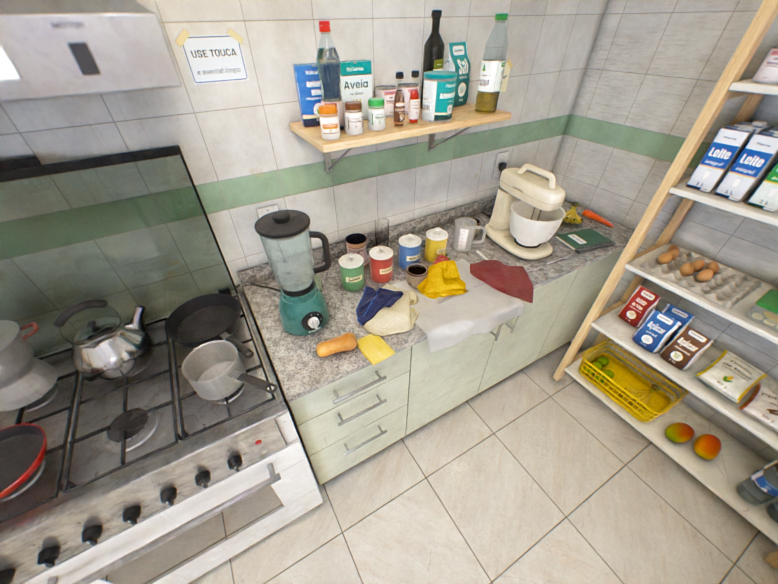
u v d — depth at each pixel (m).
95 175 0.911
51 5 0.423
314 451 1.251
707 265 1.321
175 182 1.015
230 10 0.857
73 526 0.761
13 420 0.910
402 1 1.041
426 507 1.487
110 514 0.800
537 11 1.293
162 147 0.909
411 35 1.112
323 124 0.891
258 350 1.090
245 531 1.211
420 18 1.096
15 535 0.696
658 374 1.738
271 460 1.023
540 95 1.548
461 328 1.143
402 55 1.135
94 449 0.844
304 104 0.983
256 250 1.279
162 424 0.894
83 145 0.865
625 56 1.444
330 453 1.326
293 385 0.961
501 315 1.186
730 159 1.060
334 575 1.310
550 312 1.638
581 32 1.457
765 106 1.150
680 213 1.429
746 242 1.308
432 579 1.296
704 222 1.400
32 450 0.797
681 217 1.430
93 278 1.054
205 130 0.978
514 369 1.860
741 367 1.322
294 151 1.139
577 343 1.761
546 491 1.529
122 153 0.872
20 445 0.807
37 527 0.708
